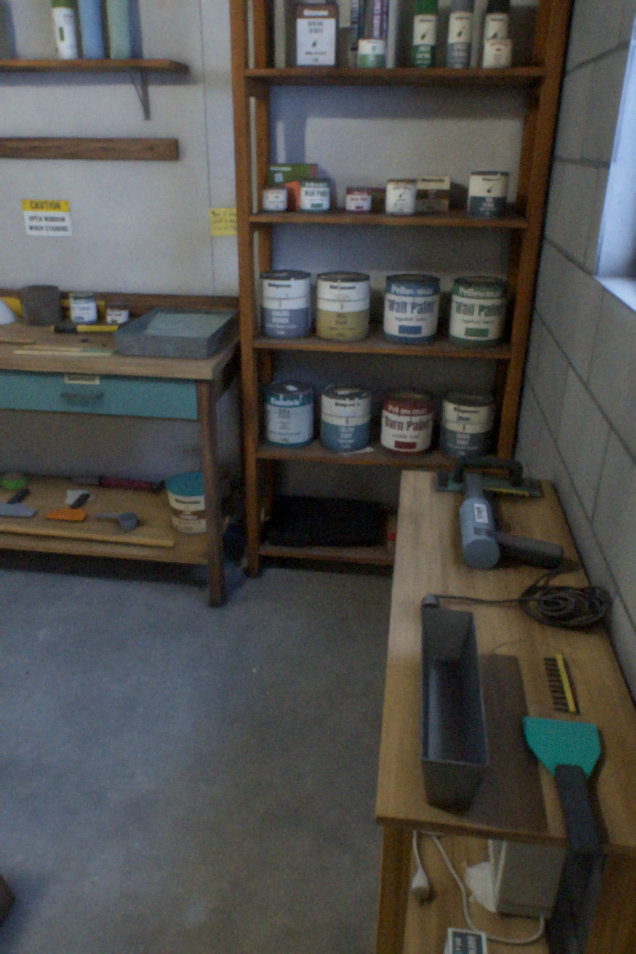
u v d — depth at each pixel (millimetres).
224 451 2886
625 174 1372
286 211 2259
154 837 1676
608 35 1461
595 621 1164
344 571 2720
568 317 1662
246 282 2233
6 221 2628
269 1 2235
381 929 970
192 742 1942
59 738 1951
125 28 2214
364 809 1751
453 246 2453
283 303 2296
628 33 1311
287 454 2453
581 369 1503
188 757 1894
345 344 2290
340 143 2371
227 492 2805
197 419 2241
